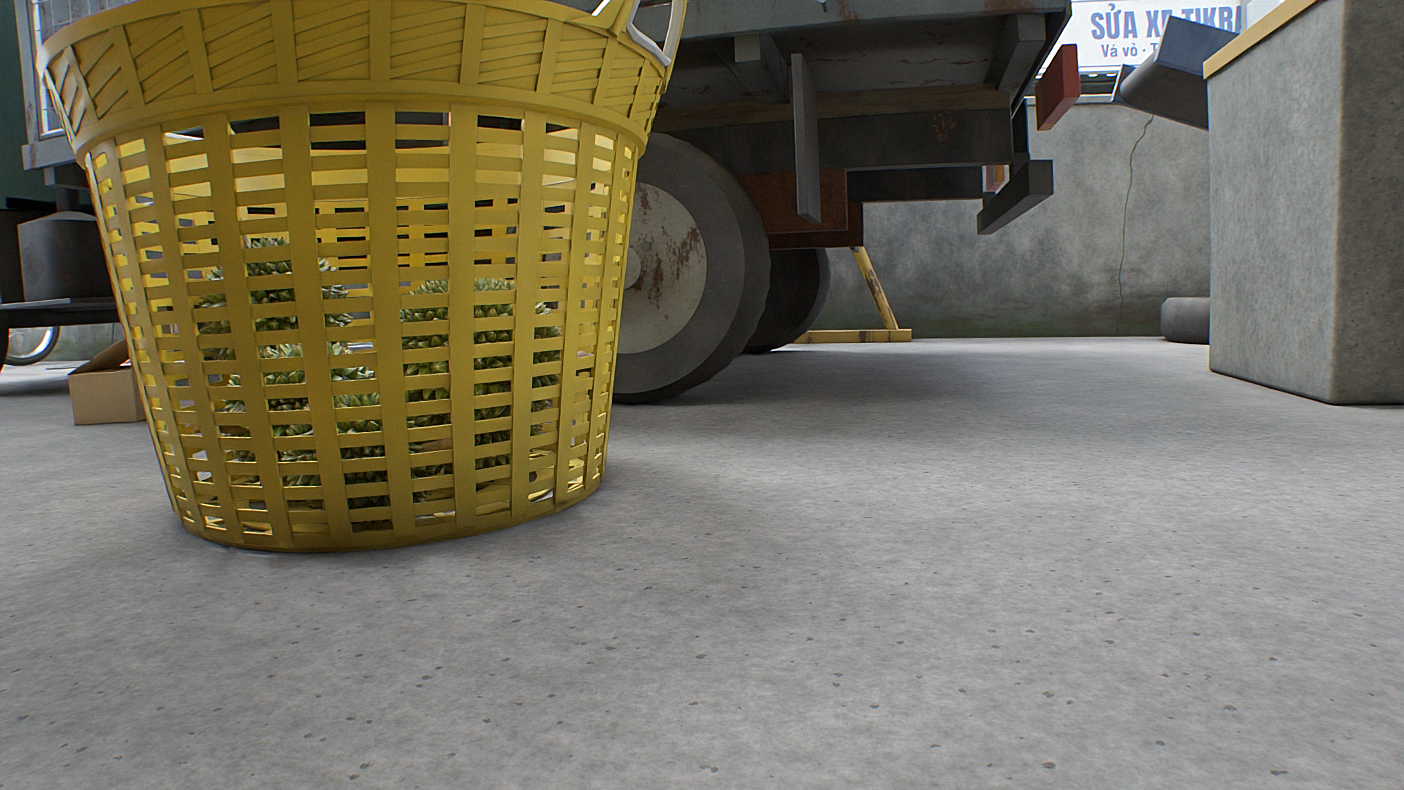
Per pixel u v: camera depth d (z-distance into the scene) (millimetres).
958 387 1698
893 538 683
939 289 3359
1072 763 328
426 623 527
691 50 1631
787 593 568
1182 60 1934
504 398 727
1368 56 1143
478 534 741
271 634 502
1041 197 1508
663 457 1079
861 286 3451
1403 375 1186
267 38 554
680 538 713
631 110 793
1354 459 843
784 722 389
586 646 490
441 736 380
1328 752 312
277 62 562
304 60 568
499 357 758
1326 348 1238
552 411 778
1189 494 750
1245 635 432
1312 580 504
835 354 2707
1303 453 891
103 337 4870
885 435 1173
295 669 450
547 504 797
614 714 403
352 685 433
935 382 1805
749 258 1498
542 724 393
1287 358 1385
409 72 599
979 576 576
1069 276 3197
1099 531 659
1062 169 3148
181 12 540
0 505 859
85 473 1050
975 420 1267
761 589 579
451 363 684
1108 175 3097
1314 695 359
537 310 795
